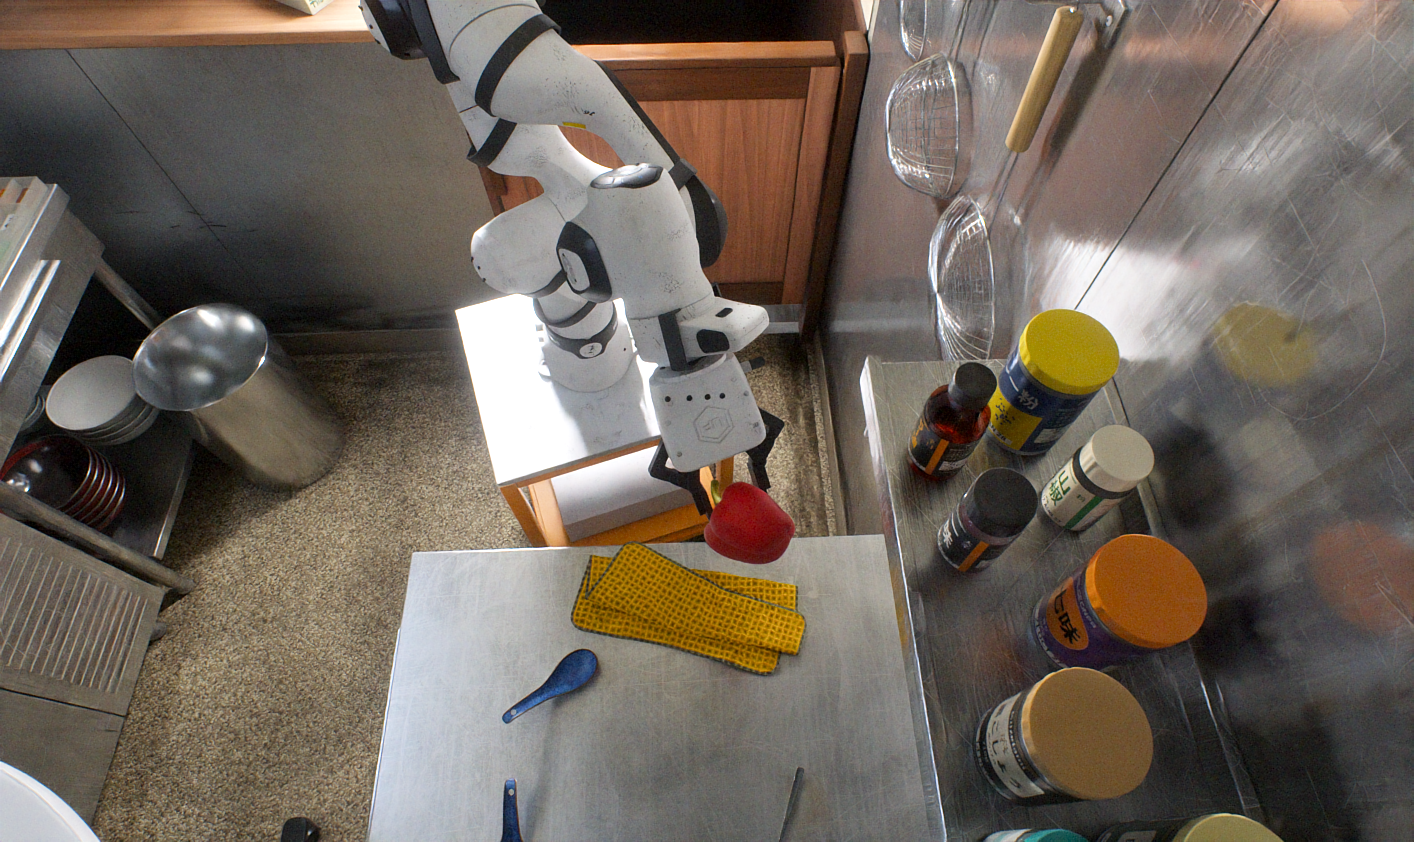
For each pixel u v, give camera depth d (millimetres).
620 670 1061
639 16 3092
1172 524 579
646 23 3070
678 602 1098
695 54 1490
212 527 1992
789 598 1105
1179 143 553
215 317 1828
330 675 1813
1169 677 563
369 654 1839
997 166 887
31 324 1409
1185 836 412
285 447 1898
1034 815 517
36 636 1438
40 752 1431
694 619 1081
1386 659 399
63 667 1493
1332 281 424
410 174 1694
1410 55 373
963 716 548
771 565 1138
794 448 2130
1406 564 385
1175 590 478
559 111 827
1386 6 385
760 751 1012
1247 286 490
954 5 1005
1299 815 461
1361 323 407
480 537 1990
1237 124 494
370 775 1708
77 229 1565
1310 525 446
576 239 759
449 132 1602
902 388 684
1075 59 697
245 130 1570
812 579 1129
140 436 1932
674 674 1059
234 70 1451
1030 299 814
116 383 1898
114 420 1789
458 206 1785
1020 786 476
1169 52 560
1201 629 548
